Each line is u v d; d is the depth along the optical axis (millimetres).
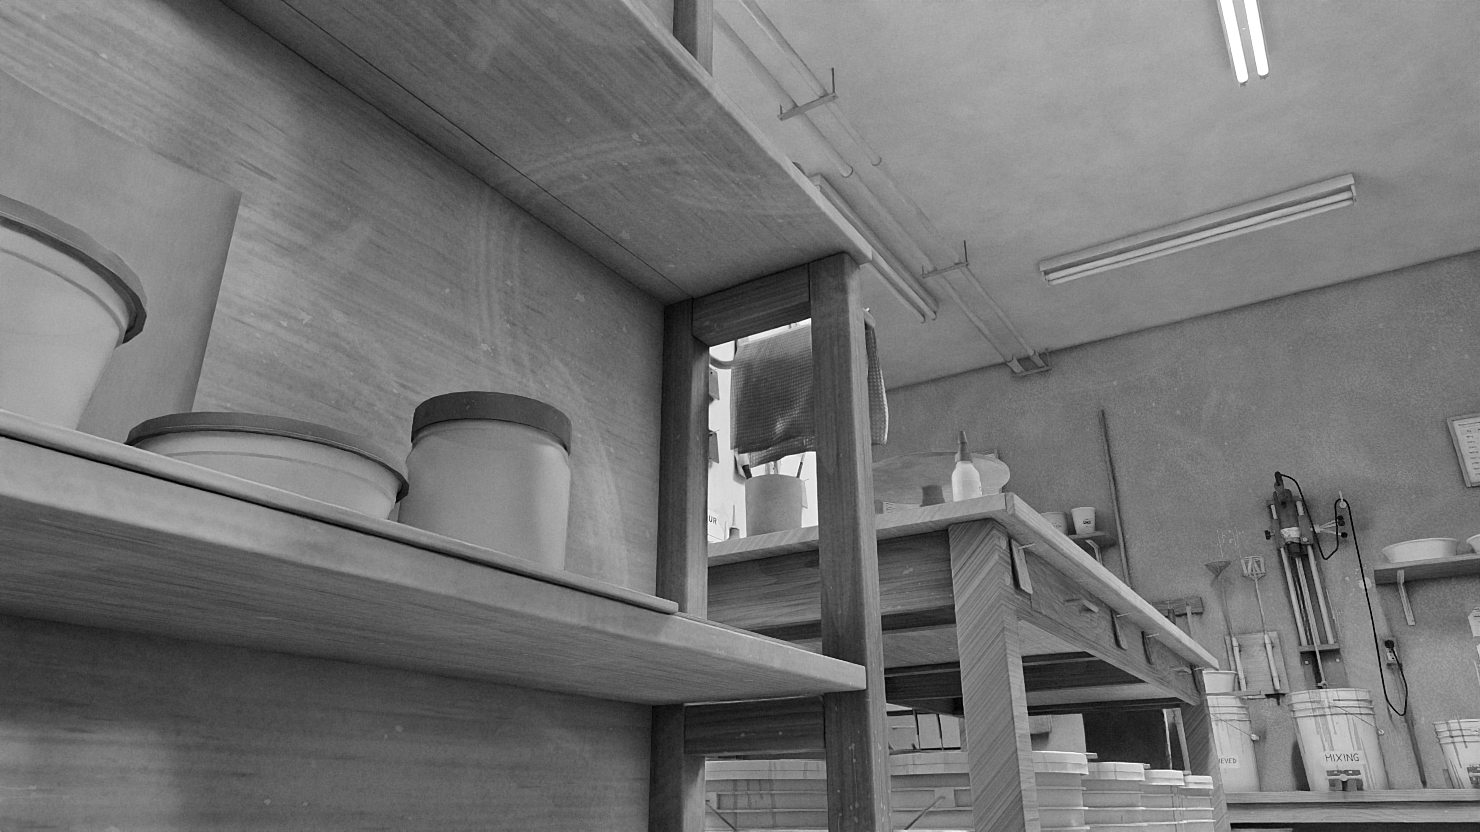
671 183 812
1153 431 4820
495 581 448
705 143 764
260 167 629
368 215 698
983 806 1185
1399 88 3352
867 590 793
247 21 644
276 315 617
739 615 1486
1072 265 4332
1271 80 3312
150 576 387
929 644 1702
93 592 413
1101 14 3033
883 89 3340
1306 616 4207
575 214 853
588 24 648
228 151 612
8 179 425
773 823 1496
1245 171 3782
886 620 1501
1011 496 1262
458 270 764
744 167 793
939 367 5426
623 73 691
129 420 445
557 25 649
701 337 982
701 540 916
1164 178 3820
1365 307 4490
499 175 801
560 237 883
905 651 1774
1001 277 4518
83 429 430
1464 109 3455
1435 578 4017
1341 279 4555
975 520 1313
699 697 797
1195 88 3346
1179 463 4705
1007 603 1276
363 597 426
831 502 828
